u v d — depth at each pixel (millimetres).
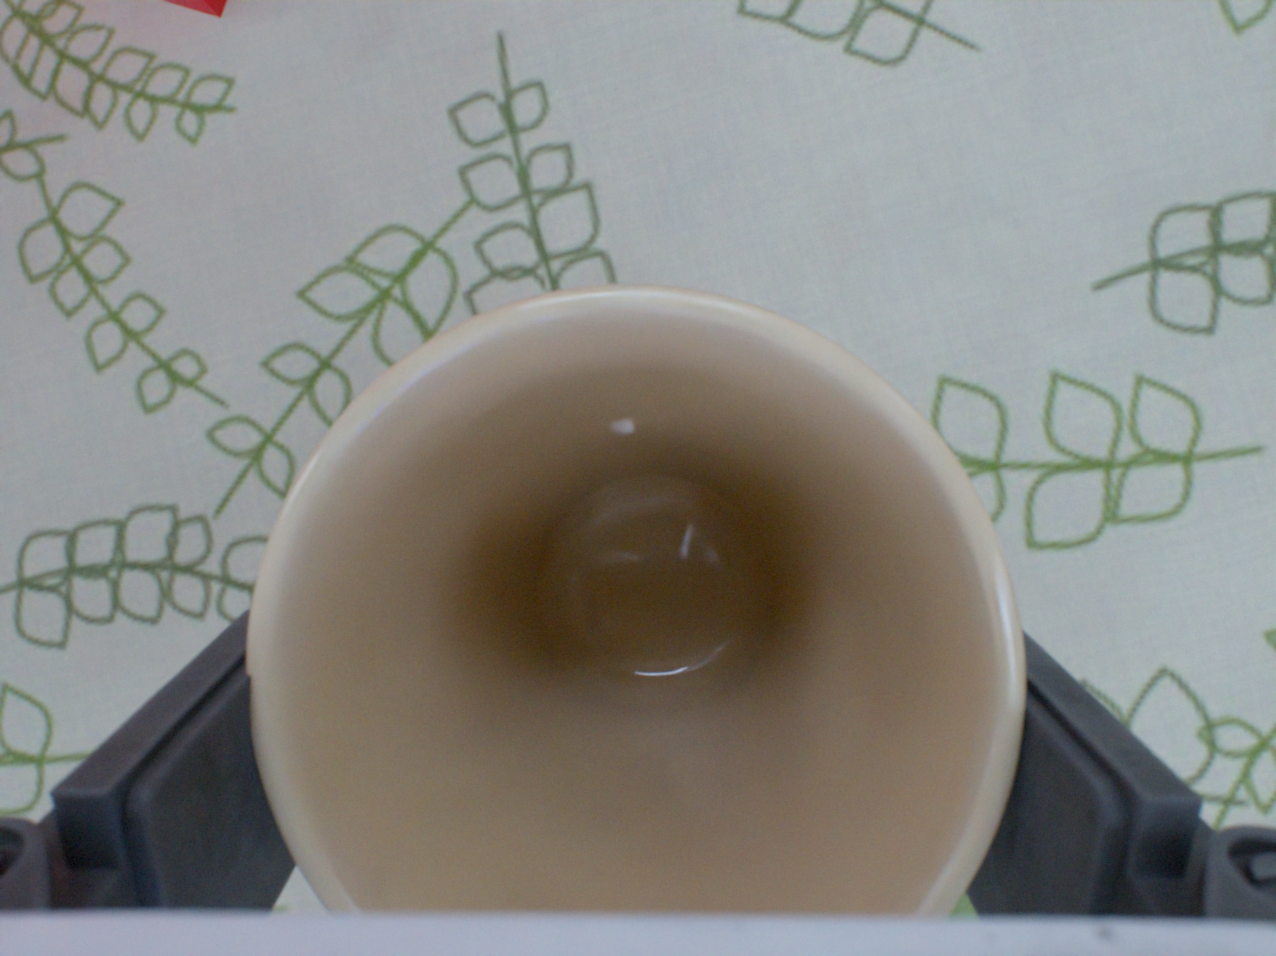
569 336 90
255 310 194
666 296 85
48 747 195
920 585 93
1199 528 175
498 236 189
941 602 89
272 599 88
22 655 196
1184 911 64
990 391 179
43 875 60
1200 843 72
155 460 195
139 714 77
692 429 125
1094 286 178
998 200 180
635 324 88
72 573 196
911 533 91
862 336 182
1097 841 69
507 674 145
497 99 190
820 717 122
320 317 192
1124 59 179
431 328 190
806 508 123
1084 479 177
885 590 104
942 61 182
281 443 192
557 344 91
